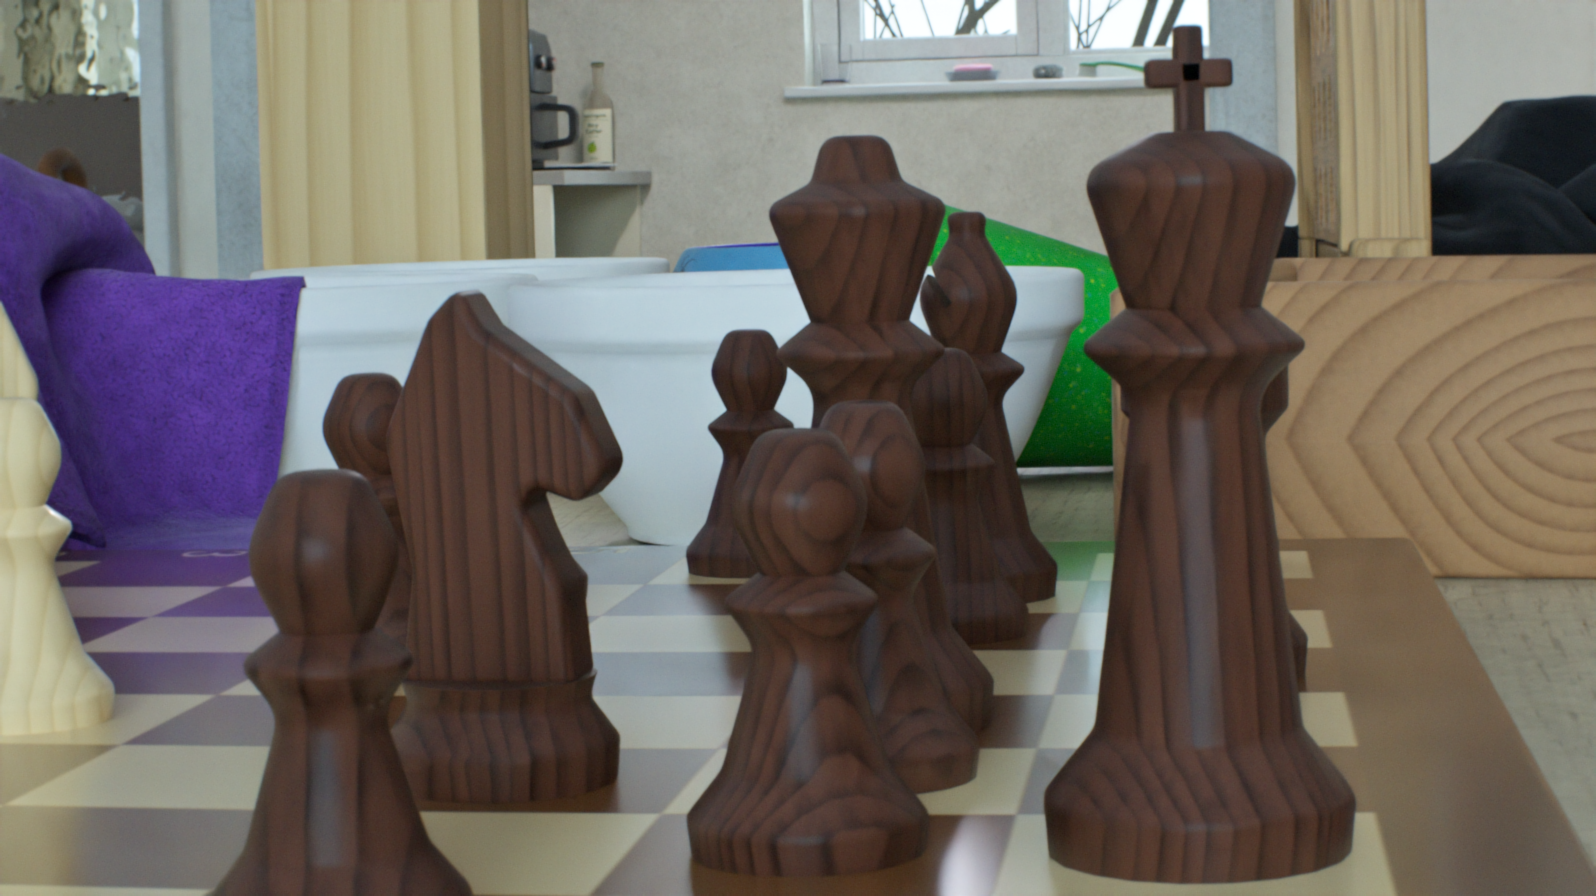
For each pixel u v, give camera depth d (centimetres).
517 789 34.5
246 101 311.8
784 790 30.6
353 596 27.3
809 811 30.5
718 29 676.1
